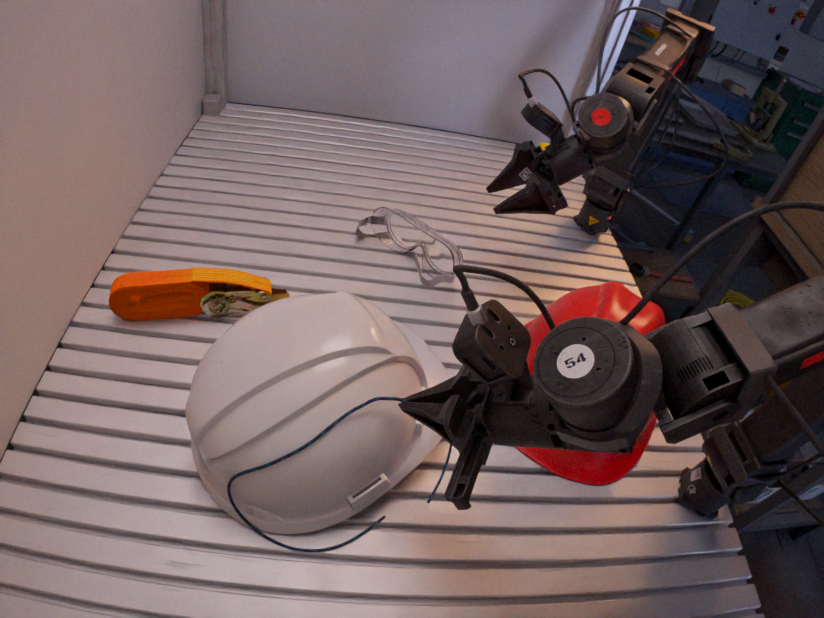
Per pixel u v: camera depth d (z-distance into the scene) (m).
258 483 0.431
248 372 0.421
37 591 0.386
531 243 0.900
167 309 0.626
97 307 0.640
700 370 0.306
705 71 3.259
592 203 0.926
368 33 0.996
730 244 2.819
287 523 0.469
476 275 0.807
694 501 0.554
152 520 0.459
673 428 0.309
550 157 0.670
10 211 0.447
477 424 0.387
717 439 0.502
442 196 0.957
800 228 1.202
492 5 0.952
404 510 0.517
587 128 0.595
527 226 0.934
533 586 0.479
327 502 0.461
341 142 1.039
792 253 1.197
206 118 1.029
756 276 2.625
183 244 0.752
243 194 0.861
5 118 0.411
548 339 0.316
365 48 1.019
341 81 1.073
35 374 0.527
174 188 0.847
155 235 0.746
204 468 0.490
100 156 0.626
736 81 3.292
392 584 0.461
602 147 0.621
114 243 0.712
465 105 1.117
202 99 1.023
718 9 2.691
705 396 0.297
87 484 0.468
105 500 0.472
